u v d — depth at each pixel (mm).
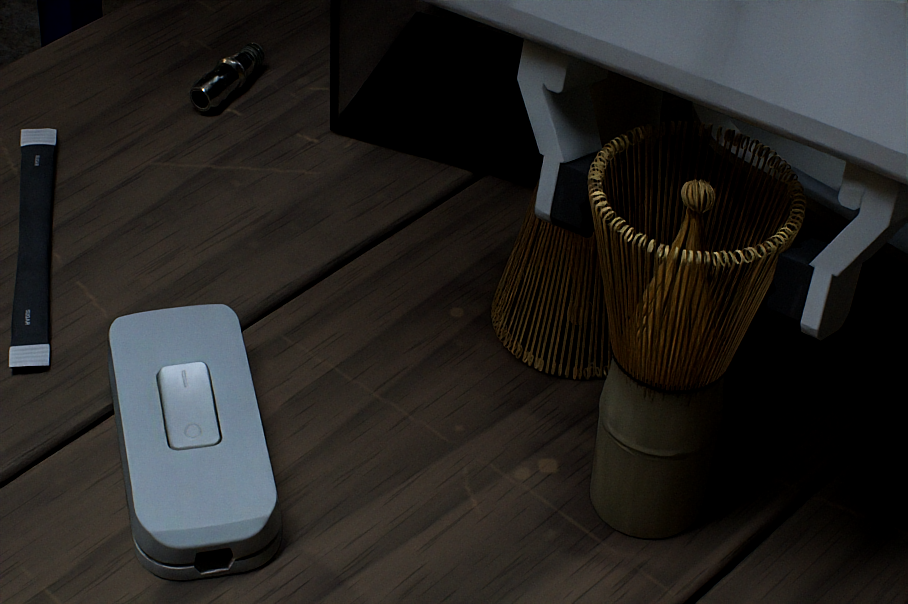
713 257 438
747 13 420
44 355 551
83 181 617
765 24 418
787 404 556
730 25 423
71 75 660
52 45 673
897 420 554
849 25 406
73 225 600
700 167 637
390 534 513
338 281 587
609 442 500
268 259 593
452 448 537
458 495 524
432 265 594
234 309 575
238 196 615
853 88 409
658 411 484
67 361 555
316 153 633
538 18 454
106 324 568
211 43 677
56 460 526
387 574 502
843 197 425
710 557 512
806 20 412
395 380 556
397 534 513
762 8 417
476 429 543
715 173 635
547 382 558
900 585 507
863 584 507
